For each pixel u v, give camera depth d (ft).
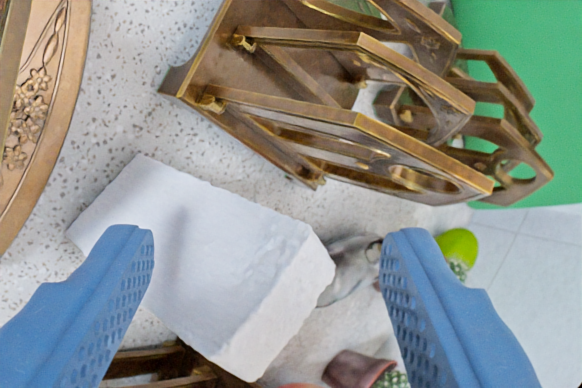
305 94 0.817
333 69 0.881
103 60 0.694
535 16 1.114
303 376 1.031
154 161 0.687
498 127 0.818
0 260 0.616
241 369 0.399
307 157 0.784
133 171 0.695
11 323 0.235
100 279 0.295
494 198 0.948
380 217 1.132
